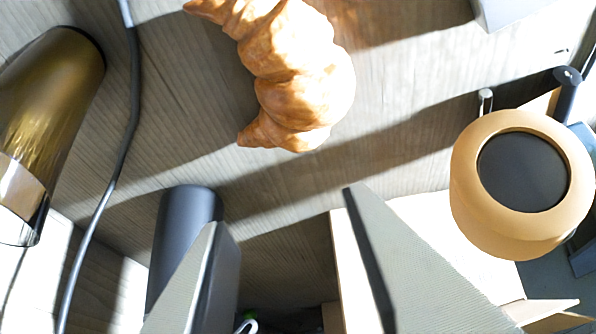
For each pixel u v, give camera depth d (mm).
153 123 240
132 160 275
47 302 288
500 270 286
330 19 180
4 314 222
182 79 208
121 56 185
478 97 231
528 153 188
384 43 196
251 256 488
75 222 371
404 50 201
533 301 230
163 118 237
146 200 334
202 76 209
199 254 57
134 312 450
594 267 1293
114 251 446
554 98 208
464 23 181
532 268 1462
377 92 232
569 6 157
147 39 178
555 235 148
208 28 178
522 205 173
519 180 182
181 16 169
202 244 60
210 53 194
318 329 1243
